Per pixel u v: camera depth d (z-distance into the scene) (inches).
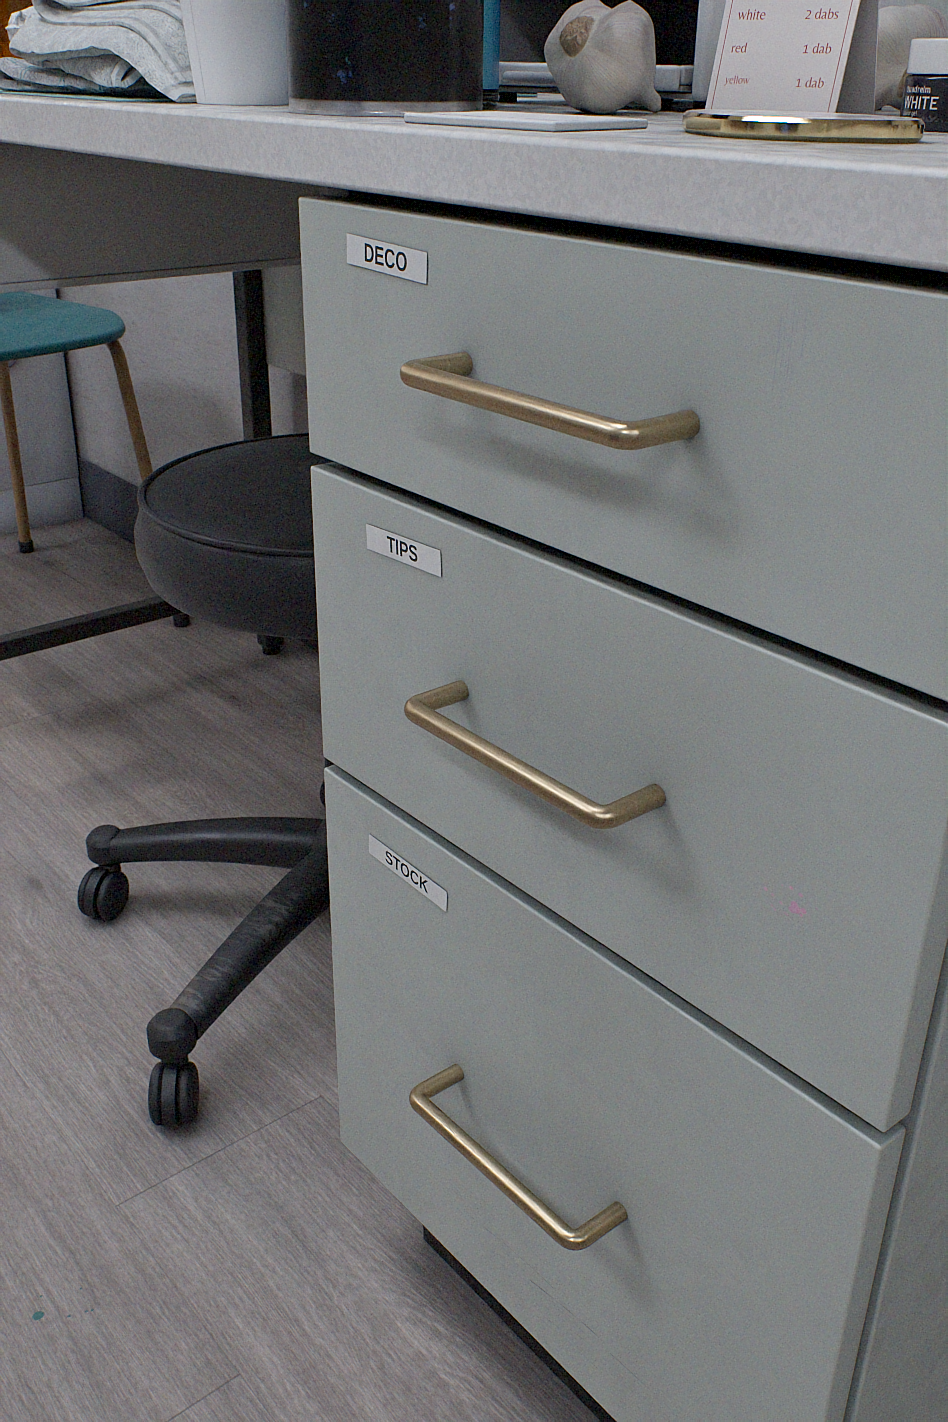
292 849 48.50
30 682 71.32
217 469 42.53
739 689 19.21
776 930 20.02
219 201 48.91
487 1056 27.79
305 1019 46.70
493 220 21.22
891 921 18.22
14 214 44.34
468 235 20.99
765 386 17.32
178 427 81.66
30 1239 37.89
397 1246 37.85
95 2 31.98
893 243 15.24
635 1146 24.51
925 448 15.75
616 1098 24.55
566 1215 27.12
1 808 59.42
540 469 21.23
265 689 70.94
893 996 18.57
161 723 67.17
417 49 24.30
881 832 17.91
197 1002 41.96
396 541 24.96
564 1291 28.06
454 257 21.41
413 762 26.77
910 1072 19.28
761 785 19.41
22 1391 33.59
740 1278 23.16
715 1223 23.27
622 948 23.12
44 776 62.09
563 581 21.57
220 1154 40.92
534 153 19.26
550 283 19.87
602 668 21.43
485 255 20.82
